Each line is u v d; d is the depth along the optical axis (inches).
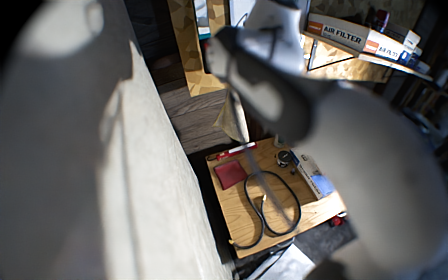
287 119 5.07
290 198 29.36
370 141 3.64
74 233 2.43
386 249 3.42
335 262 5.45
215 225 38.48
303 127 4.79
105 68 4.78
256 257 54.32
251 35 6.65
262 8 6.31
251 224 27.15
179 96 24.40
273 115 5.65
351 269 5.06
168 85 21.82
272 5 5.84
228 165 32.98
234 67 6.43
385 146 3.34
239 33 6.45
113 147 5.21
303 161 29.84
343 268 5.22
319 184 27.11
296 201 28.73
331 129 4.39
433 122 57.60
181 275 7.89
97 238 3.17
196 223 17.54
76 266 2.14
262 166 33.30
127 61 7.43
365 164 3.86
